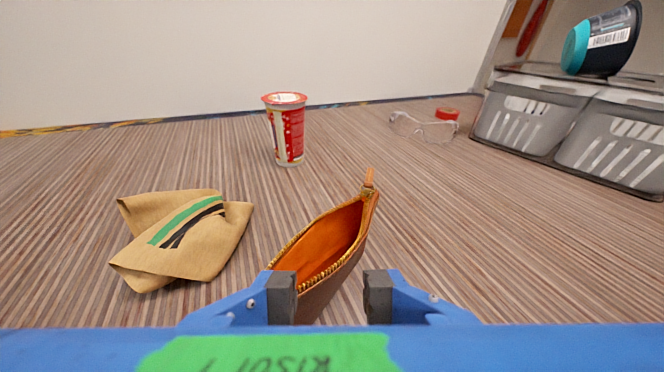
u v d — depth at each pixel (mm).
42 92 449
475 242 262
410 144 474
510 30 1426
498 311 199
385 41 651
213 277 209
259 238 256
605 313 201
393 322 78
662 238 279
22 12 385
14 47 403
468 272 230
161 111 542
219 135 476
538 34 1544
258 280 83
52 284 204
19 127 465
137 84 497
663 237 280
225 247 215
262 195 318
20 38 400
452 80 828
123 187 322
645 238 278
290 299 80
